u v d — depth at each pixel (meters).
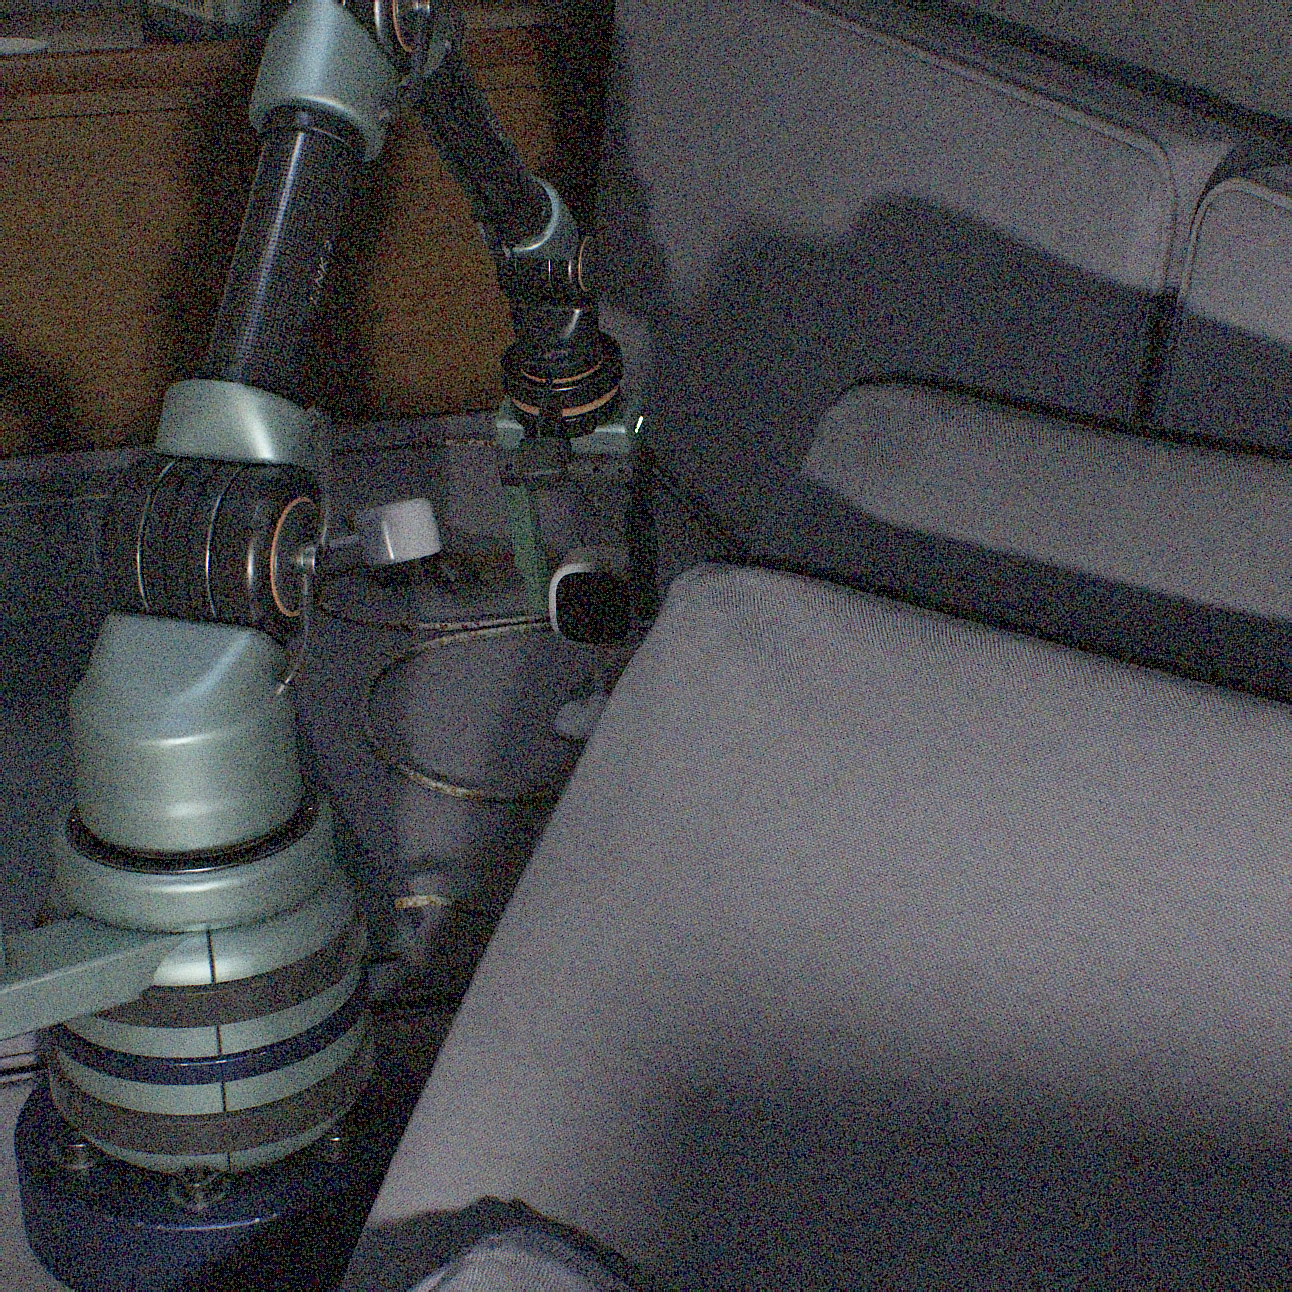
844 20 1.675
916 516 1.059
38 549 1.917
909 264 1.562
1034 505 1.032
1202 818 0.834
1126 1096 0.803
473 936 1.359
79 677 1.688
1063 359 1.372
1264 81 1.341
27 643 1.744
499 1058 0.932
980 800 0.871
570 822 0.972
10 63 2.035
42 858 1.446
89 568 1.879
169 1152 1.048
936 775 0.885
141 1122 1.045
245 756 1.017
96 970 1.005
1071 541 1.011
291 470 1.041
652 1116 0.878
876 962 0.856
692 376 1.946
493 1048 0.937
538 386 1.424
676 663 0.983
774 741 0.930
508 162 1.292
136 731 1.005
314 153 1.082
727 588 0.997
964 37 1.595
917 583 1.038
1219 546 0.973
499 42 2.145
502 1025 0.938
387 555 1.809
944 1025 0.836
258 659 1.025
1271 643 0.944
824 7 1.730
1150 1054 0.804
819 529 1.095
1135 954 0.819
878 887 0.868
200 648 1.024
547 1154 0.900
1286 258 1.166
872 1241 0.822
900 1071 0.837
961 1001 0.837
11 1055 1.264
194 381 1.043
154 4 2.321
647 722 0.975
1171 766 0.850
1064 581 1.002
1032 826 0.856
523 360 1.433
